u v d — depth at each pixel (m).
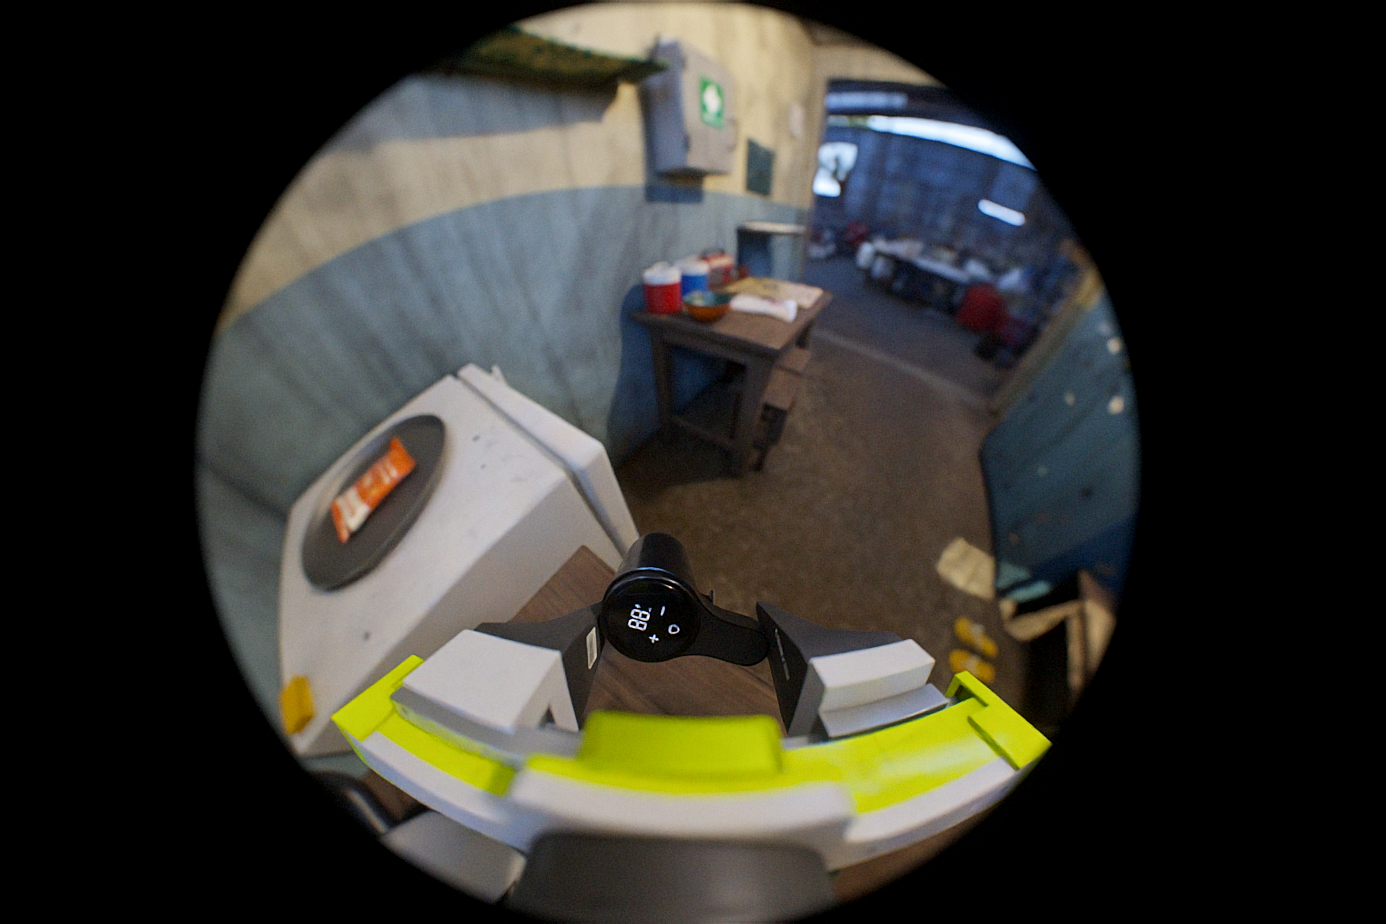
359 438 0.407
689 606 0.097
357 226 0.223
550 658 0.061
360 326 0.323
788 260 1.942
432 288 0.408
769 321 0.816
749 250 1.366
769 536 1.093
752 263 1.476
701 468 1.355
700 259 0.998
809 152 1.207
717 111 0.490
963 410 1.571
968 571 0.834
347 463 0.326
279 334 0.196
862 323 2.669
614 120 0.431
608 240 0.689
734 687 0.164
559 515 0.317
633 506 1.237
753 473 1.313
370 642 0.164
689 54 0.297
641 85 0.386
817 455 1.360
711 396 1.736
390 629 0.176
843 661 0.055
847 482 1.232
